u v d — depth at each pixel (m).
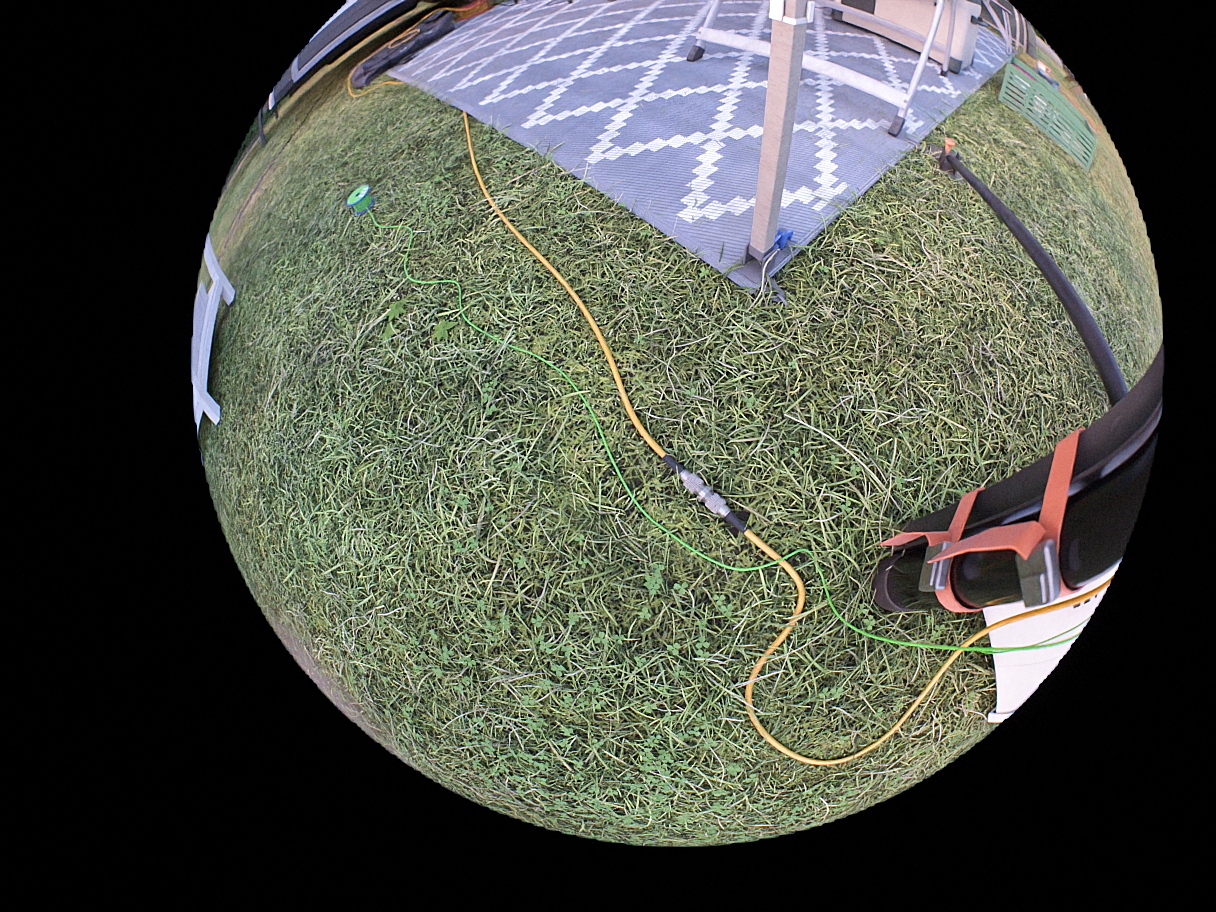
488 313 0.631
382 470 0.511
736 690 0.371
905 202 0.707
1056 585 0.133
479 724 0.320
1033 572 0.153
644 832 0.245
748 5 1.368
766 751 0.330
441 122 0.980
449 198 0.767
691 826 0.254
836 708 0.345
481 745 0.307
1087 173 0.878
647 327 0.604
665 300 0.624
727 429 0.525
